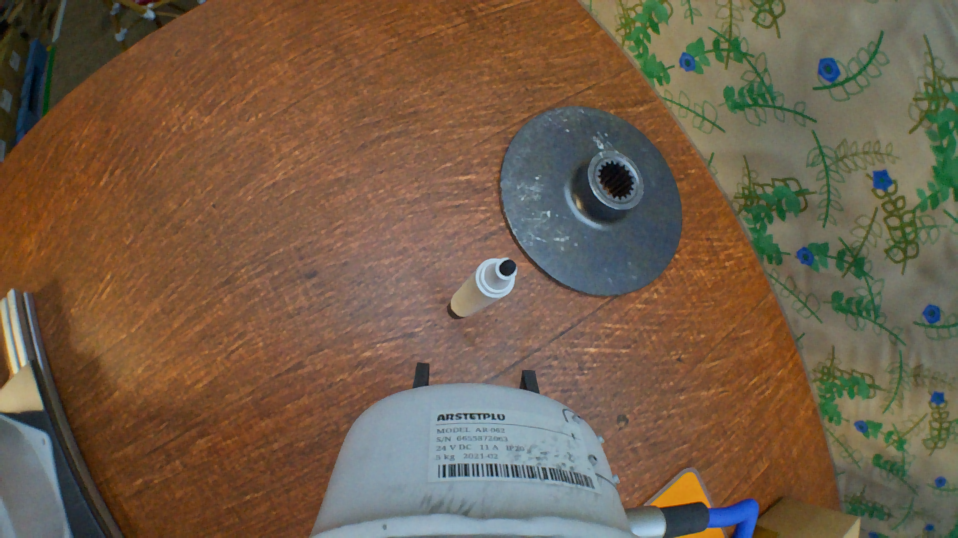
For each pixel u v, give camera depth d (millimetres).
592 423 269
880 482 224
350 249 269
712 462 276
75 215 235
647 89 342
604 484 78
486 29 327
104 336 223
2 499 86
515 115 311
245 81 283
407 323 265
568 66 332
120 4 727
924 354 168
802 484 285
